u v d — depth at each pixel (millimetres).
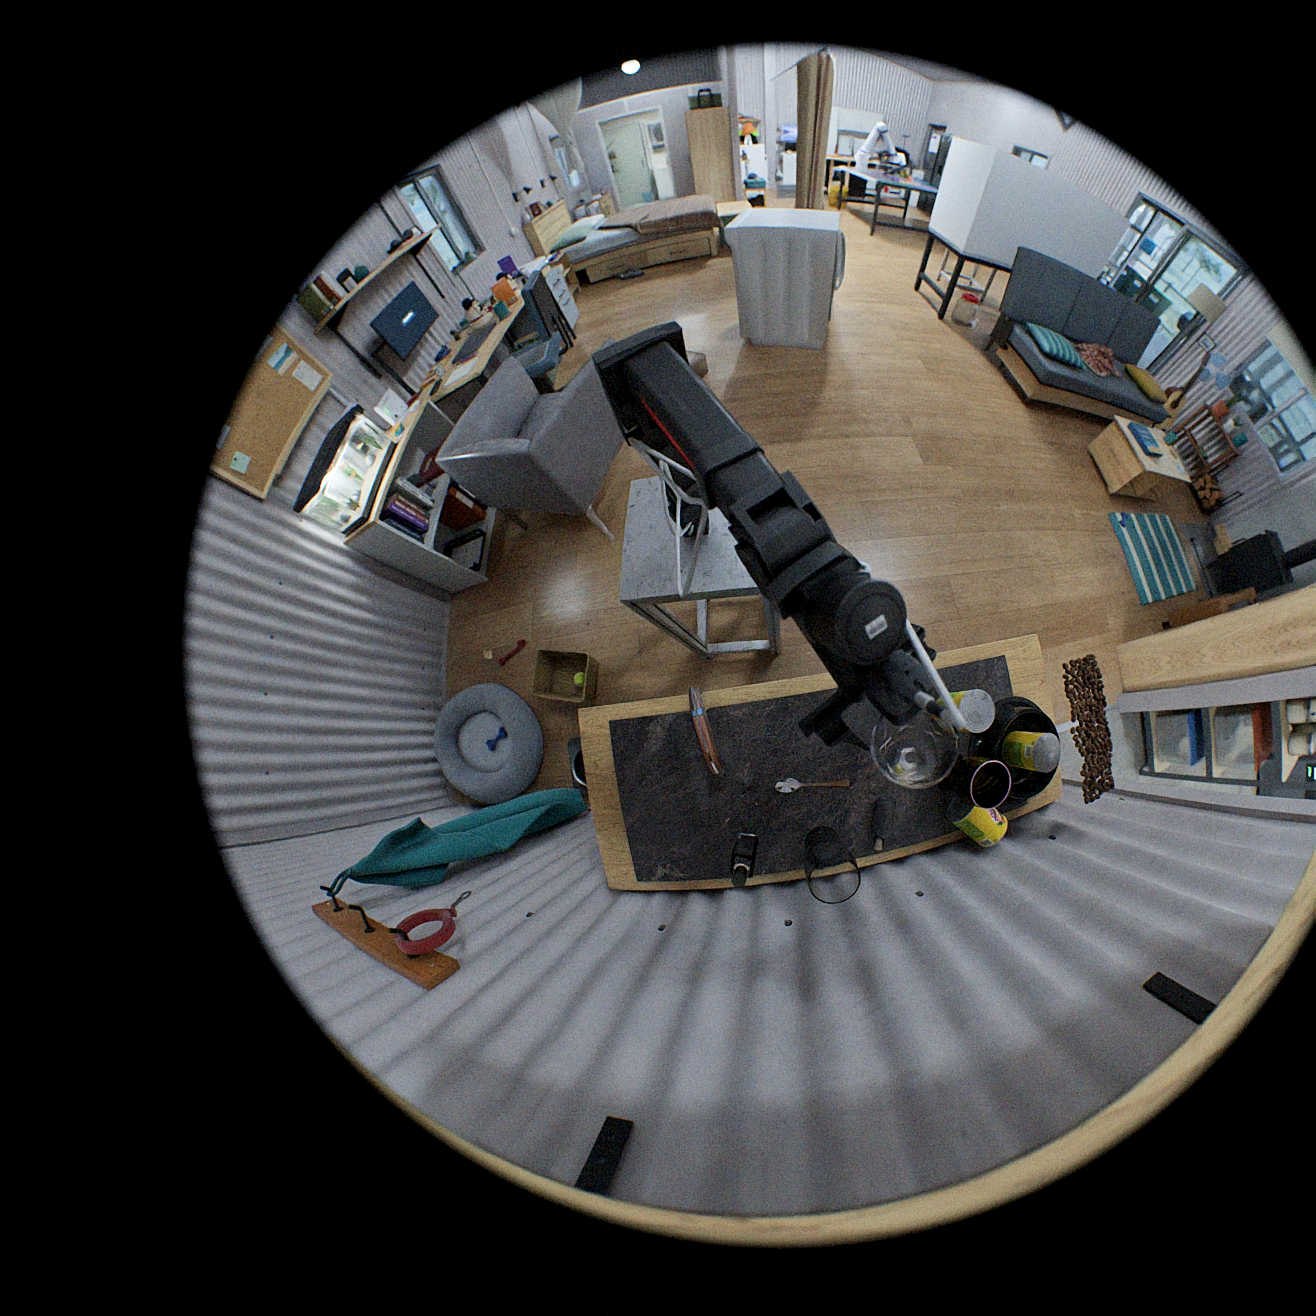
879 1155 69
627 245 1930
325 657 664
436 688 1340
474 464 903
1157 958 131
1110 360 1389
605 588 1512
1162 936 145
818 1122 108
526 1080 105
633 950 372
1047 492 1657
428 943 215
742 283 1393
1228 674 735
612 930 428
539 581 1523
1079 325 1392
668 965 339
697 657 1450
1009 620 1490
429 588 1343
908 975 281
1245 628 636
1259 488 1068
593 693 1382
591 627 1475
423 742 1177
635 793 588
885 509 1597
